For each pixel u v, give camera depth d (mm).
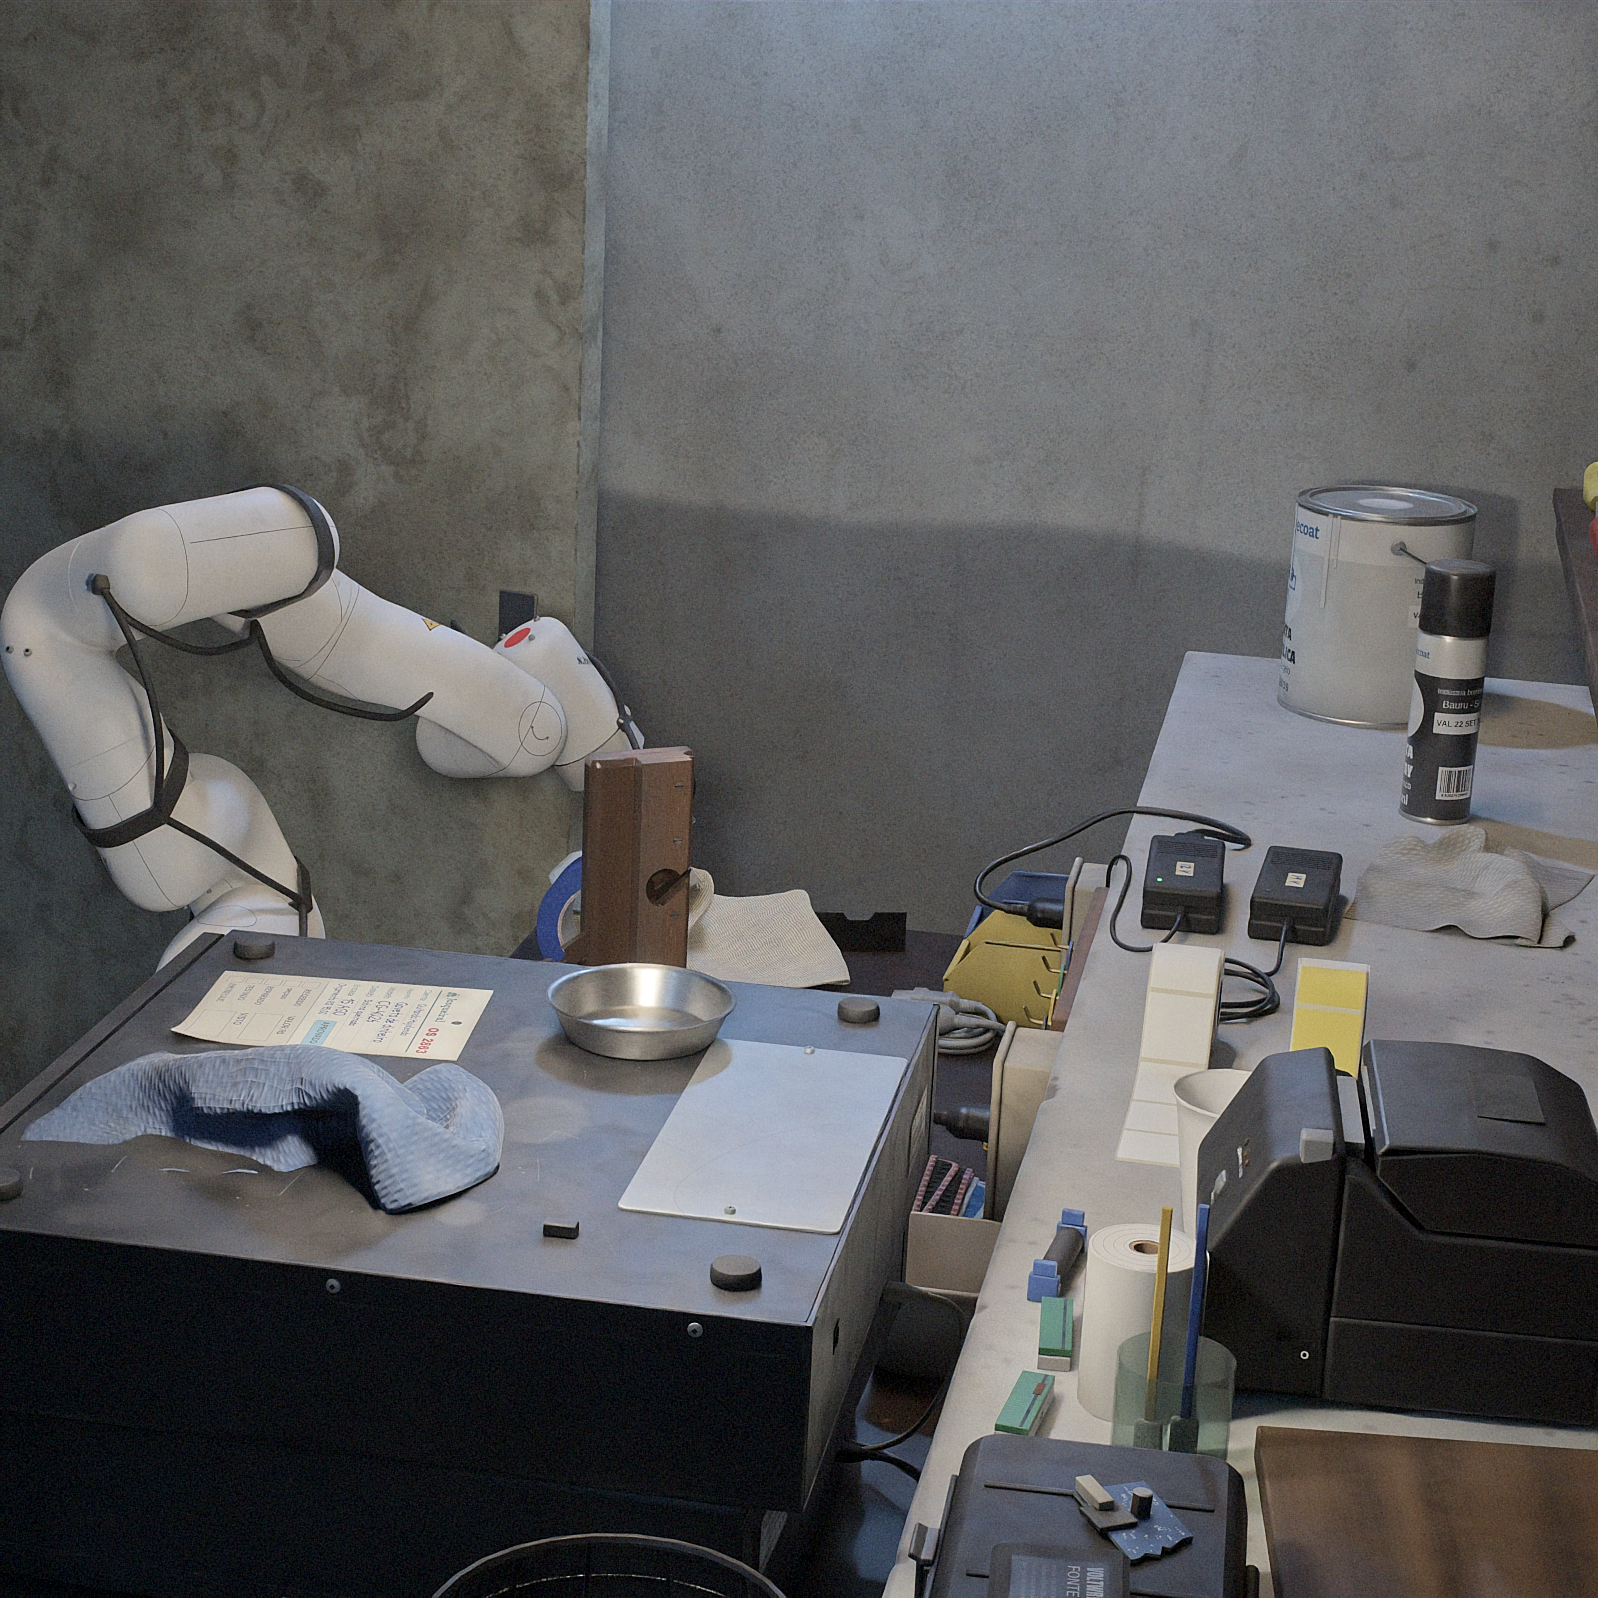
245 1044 1578
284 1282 1337
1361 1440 1412
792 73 2905
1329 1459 1394
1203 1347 1477
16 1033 3230
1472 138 2805
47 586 2233
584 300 2704
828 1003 1678
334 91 2772
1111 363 2922
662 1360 1316
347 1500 1377
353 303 2816
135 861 2222
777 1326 1301
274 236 2840
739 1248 1370
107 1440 1396
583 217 2682
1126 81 2849
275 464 2900
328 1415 1352
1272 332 2886
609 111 2948
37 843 3154
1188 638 2980
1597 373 2840
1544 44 2772
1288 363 2891
